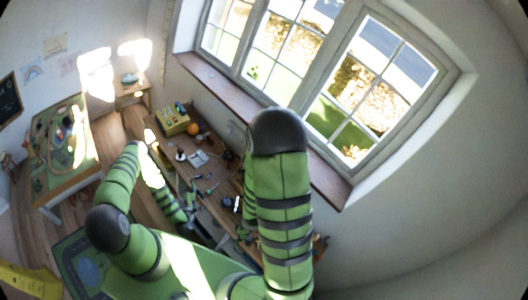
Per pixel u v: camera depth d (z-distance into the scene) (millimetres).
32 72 552
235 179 1037
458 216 452
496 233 244
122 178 408
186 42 1312
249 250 842
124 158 482
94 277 783
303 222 276
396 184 643
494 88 220
